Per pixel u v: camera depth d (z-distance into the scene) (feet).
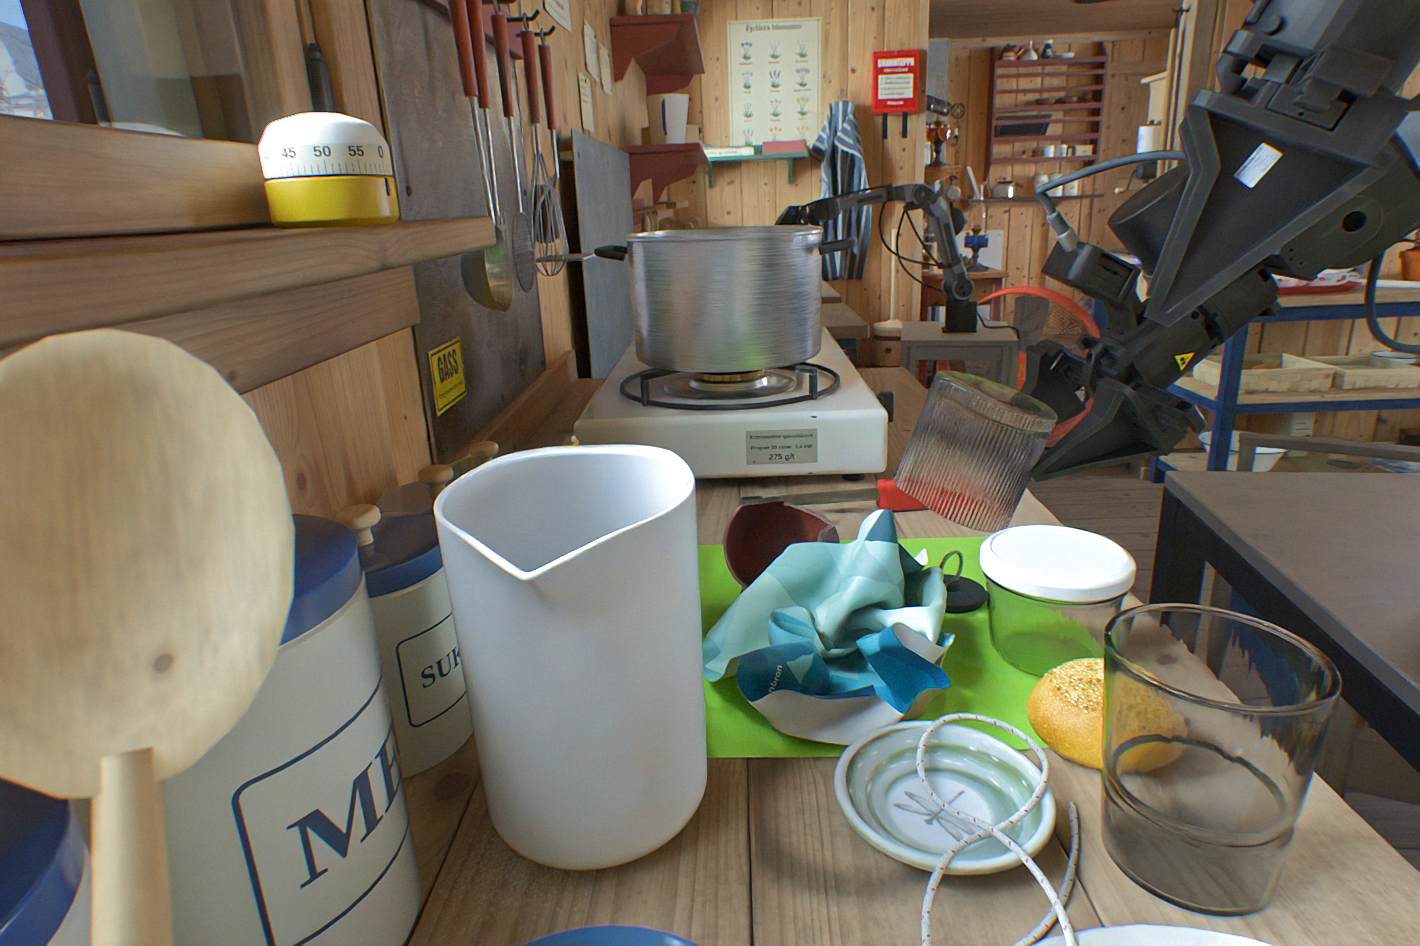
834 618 1.578
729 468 2.665
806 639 1.556
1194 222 0.967
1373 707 1.624
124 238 1.282
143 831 0.390
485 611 1.027
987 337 7.254
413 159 2.355
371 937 1.008
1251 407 9.112
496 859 1.211
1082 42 19.511
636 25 6.569
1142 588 7.967
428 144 2.477
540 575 0.925
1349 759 4.291
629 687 1.063
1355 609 1.762
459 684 1.446
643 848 1.151
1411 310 8.773
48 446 0.431
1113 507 9.974
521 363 3.484
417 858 1.147
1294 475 2.556
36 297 0.761
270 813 0.878
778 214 12.713
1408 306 8.761
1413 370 9.121
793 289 2.689
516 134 3.512
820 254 2.730
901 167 12.470
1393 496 2.361
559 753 1.071
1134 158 1.603
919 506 2.441
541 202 3.448
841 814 1.271
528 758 1.084
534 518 1.309
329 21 1.825
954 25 17.899
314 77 1.815
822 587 1.775
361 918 0.991
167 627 0.438
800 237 2.661
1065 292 21.334
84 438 0.442
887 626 1.560
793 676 1.469
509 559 1.295
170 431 0.462
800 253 2.677
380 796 1.014
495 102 3.207
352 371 1.975
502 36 2.808
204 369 0.468
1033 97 19.947
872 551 1.569
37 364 0.427
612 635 1.029
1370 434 10.629
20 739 0.381
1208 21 9.220
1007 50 19.297
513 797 1.125
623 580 1.014
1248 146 0.933
